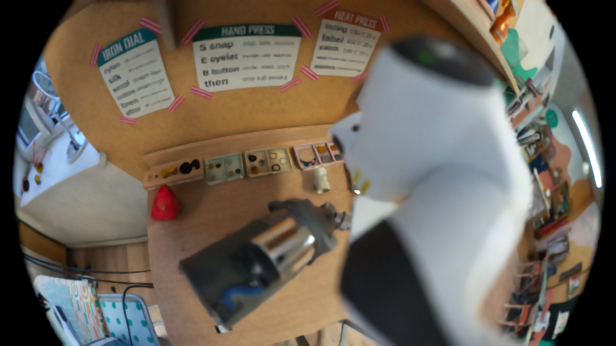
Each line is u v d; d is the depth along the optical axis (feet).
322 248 0.753
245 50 0.914
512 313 3.676
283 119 1.630
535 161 8.378
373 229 0.328
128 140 1.042
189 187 1.411
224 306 0.583
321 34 0.957
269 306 1.130
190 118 1.214
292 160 1.771
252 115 1.457
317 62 1.165
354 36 1.012
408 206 0.321
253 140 1.674
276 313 1.113
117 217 1.914
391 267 0.229
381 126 0.343
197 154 1.541
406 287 0.199
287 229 0.698
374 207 0.779
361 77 1.399
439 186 0.297
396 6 0.791
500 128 0.180
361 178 0.617
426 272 0.203
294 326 1.086
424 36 0.239
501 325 3.353
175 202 1.153
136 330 0.647
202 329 0.902
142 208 2.027
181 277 1.057
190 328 0.874
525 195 0.189
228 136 1.552
